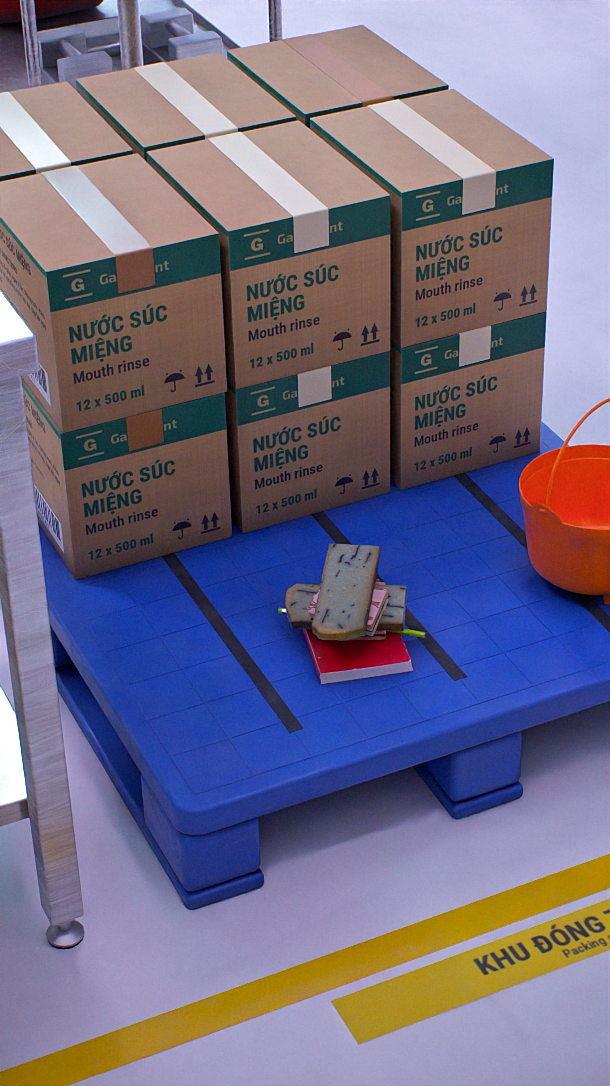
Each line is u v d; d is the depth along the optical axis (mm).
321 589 2499
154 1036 2222
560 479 2684
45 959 2322
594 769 2571
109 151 2712
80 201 2583
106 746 2596
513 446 2886
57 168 2683
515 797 2518
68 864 2269
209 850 2342
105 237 2495
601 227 3854
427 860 2441
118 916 2376
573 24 4744
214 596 2641
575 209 3921
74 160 2691
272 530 2764
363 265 2617
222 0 4934
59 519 2669
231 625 2588
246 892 2404
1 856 2464
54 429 2569
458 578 2662
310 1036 2218
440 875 2420
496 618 2587
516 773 2501
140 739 2406
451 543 2729
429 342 2727
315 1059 2191
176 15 3941
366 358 2697
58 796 2211
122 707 2457
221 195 2589
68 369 2506
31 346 1878
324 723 2423
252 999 2264
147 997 2270
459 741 2424
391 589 2536
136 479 2636
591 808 2511
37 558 2039
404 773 2573
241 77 2918
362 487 2807
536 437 2896
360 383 2714
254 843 2368
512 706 2441
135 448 2610
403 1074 2171
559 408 3306
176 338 2551
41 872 2276
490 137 2721
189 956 2321
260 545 2735
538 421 2882
